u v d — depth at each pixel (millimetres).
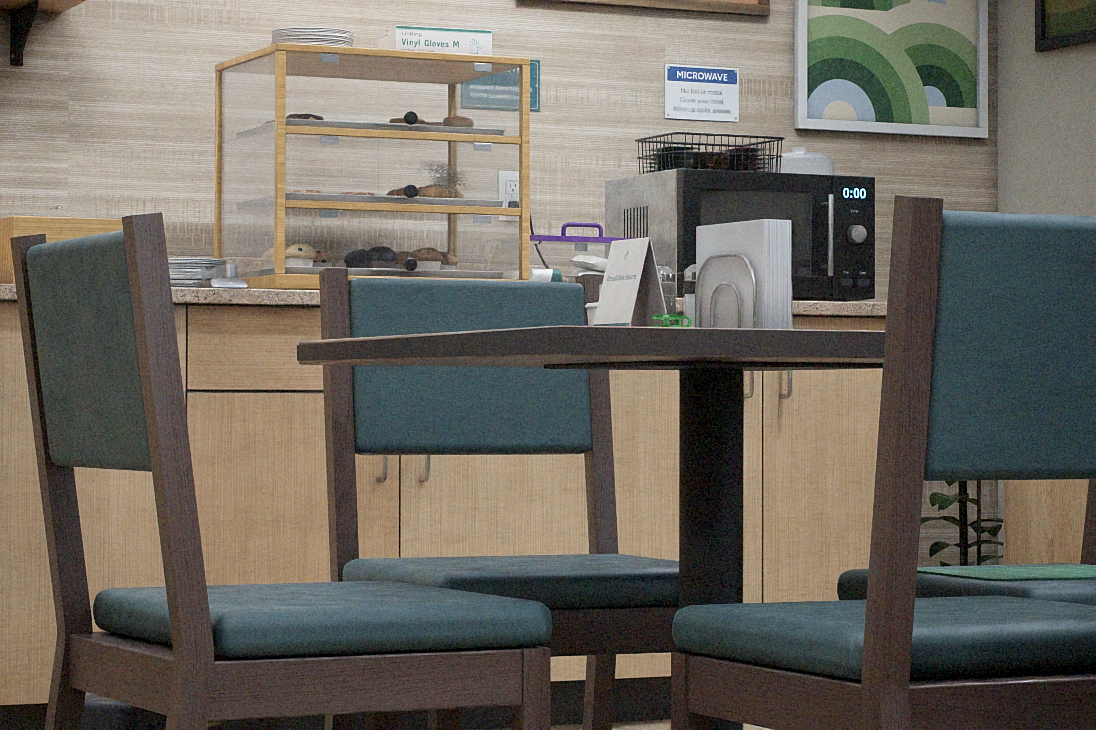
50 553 3175
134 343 2836
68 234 5454
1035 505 6073
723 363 3155
